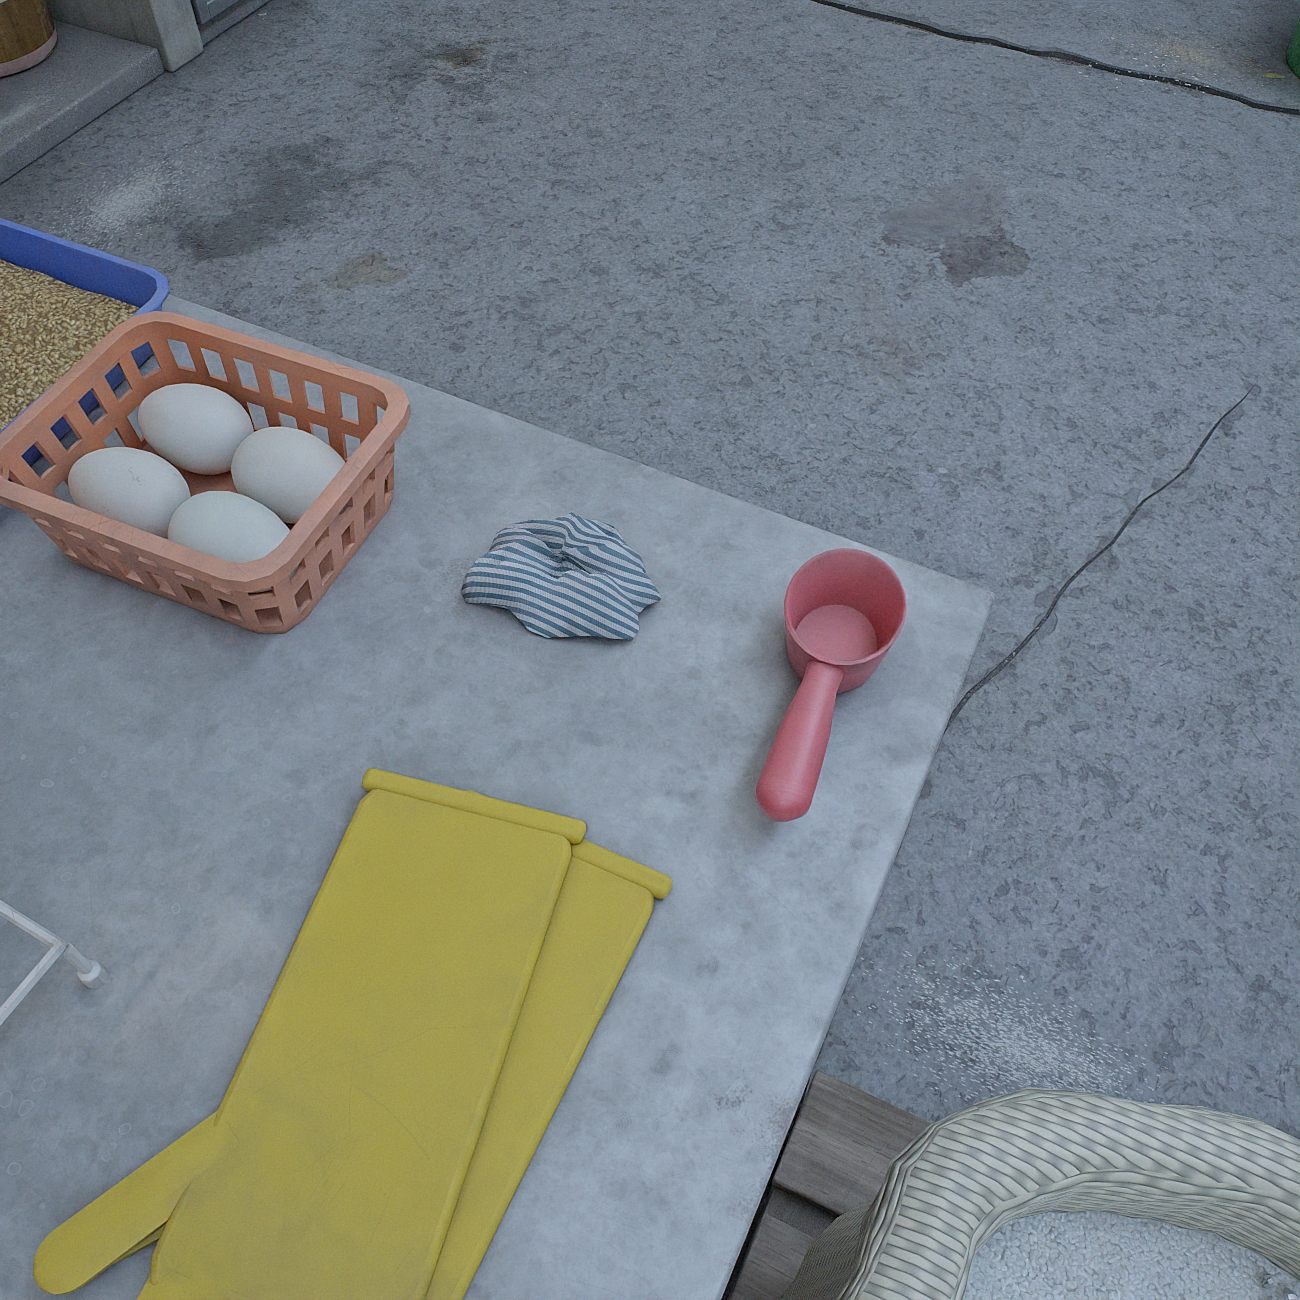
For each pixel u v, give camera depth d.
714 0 2.180
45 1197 0.385
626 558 0.528
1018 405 1.518
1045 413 1.511
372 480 0.542
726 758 0.495
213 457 0.555
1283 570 1.359
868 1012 1.035
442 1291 0.367
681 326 1.597
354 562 0.555
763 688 0.517
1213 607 1.323
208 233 1.702
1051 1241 0.521
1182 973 1.062
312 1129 0.390
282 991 0.418
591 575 0.520
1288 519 1.409
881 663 0.527
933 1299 0.451
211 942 0.441
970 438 1.478
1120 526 1.394
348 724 0.501
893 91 1.993
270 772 0.486
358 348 1.554
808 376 1.541
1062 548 1.371
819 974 0.439
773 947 0.445
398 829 0.458
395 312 1.601
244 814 0.474
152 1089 0.408
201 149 1.836
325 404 0.564
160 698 0.506
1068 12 2.194
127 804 0.475
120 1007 0.425
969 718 1.224
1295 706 1.243
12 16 1.818
